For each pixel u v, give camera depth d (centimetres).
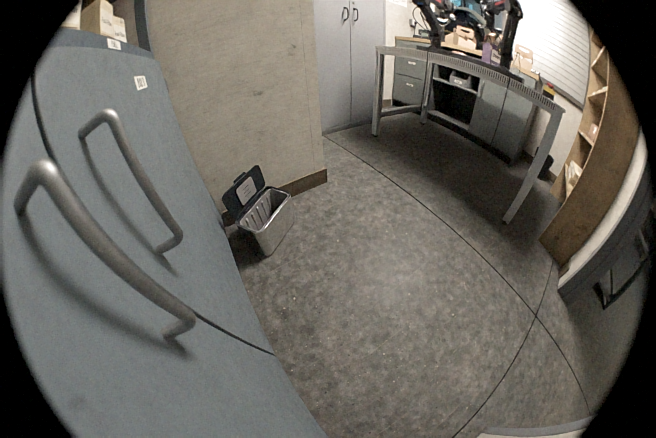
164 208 16.4
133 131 18.6
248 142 81.7
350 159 139.0
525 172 132.7
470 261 80.0
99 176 10.0
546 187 118.1
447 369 51.7
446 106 204.8
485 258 79.9
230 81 60.2
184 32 36.6
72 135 5.6
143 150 21.7
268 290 78.0
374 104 143.1
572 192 51.0
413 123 188.9
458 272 77.2
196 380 12.6
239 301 48.7
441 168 130.4
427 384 49.6
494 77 57.2
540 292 61.1
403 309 69.7
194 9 31.8
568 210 56.2
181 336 15.1
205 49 46.1
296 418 28.4
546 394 26.1
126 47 14.8
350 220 100.9
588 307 40.4
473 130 153.0
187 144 66.1
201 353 16.8
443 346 57.8
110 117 8.2
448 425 36.8
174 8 26.8
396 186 117.3
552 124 43.6
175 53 40.4
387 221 99.2
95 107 8.5
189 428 7.1
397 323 66.3
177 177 38.4
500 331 55.8
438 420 39.3
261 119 78.1
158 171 26.9
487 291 68.9
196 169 68.9
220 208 94.1
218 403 13.0
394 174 125.5
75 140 6.1
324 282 79.6
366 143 155.4
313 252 89.5
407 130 174.9
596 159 28.9
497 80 56.7
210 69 52.6
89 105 7.4
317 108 88.5
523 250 79.2
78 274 5.4
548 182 124.0
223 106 65.4
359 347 61.8
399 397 48.2
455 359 53.5
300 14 52.5
